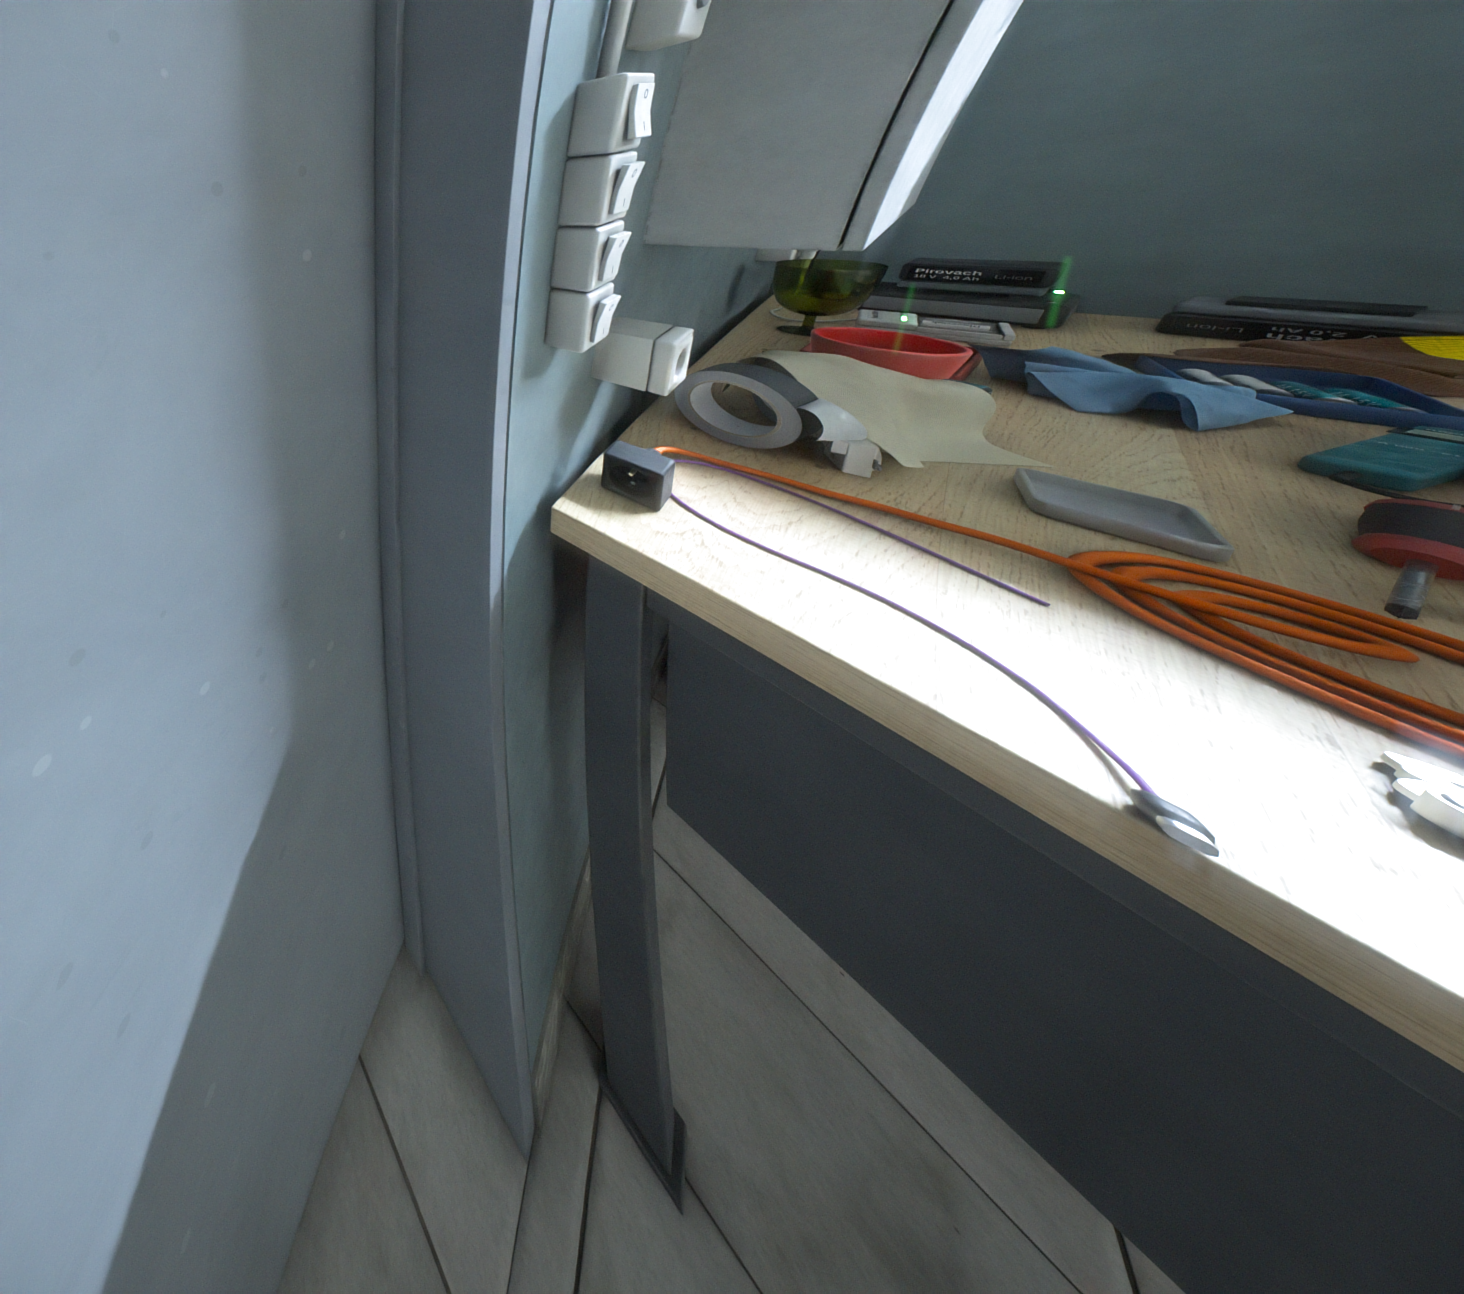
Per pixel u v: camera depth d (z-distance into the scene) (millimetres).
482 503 548
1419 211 983
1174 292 1078
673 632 617
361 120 520
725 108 610
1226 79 1023
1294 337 952
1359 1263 473
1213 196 1044
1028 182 1123
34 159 325
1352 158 994
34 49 315
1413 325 914
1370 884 385
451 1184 785
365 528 673
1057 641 484
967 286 1072
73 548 396
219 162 416
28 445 357
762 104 590
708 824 661
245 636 550
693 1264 768
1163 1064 491
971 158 1150
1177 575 545
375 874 824
